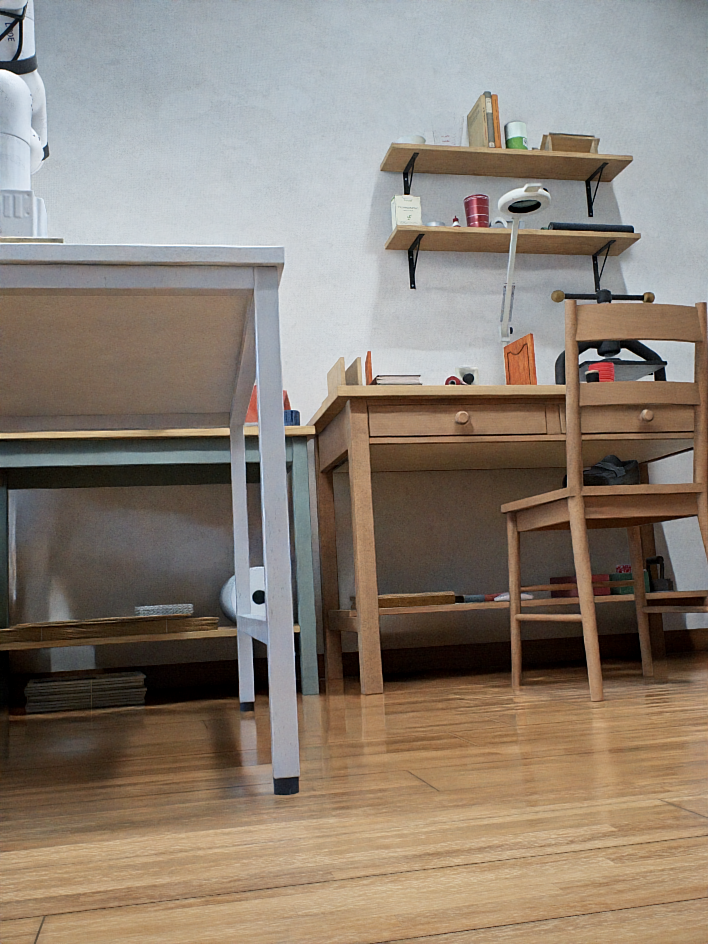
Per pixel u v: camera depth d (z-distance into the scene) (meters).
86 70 3.003
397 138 3.202
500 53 3.336
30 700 2.334
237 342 1.607
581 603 1.979
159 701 2.430
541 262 3.252
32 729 1.972
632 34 3.467
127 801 1.171
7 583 2.669
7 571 2.674
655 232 3.367
